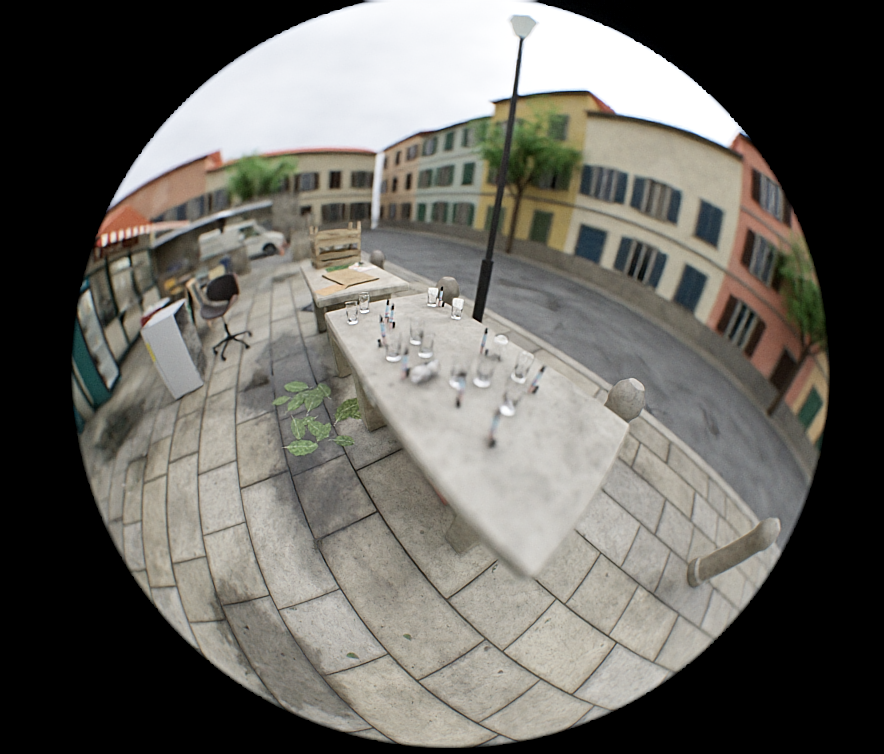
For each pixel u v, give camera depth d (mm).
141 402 906
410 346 930
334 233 1793
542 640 500
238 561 558
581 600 660
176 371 1117
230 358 1831
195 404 1241
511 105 1195
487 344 1019
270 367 1836
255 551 656
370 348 886
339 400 1670
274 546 729
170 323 930
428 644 507
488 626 601
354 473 1222
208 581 343
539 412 711
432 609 670
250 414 1366
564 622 569
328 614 537
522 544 380
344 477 1187
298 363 1947
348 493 1112
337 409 1593
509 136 1457
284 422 1397
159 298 2451
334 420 1510
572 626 537
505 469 535
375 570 796
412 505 1126
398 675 332
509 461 555
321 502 1026
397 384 740
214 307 1674
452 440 593
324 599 597
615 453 587
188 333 1239
